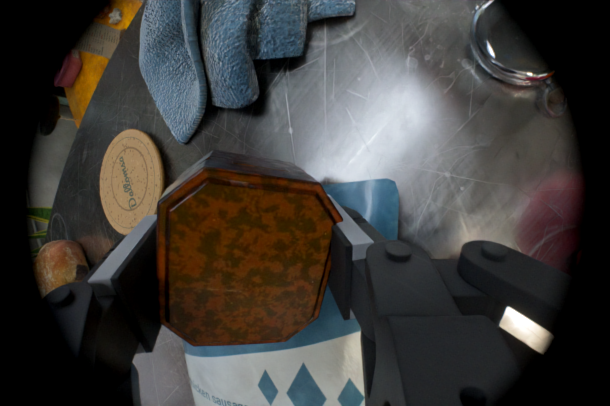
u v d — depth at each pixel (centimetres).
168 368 19.5
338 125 13.8
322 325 10.9
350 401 10.4
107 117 21.7
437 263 5.2
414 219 12.5
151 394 20.8
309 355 10.9
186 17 11.6
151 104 19.3
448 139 11.8
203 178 5.0
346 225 6.2
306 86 14.4
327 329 10.8
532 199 10.5
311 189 5.8
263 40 13.2
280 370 11.3
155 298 5.9
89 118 23.1
